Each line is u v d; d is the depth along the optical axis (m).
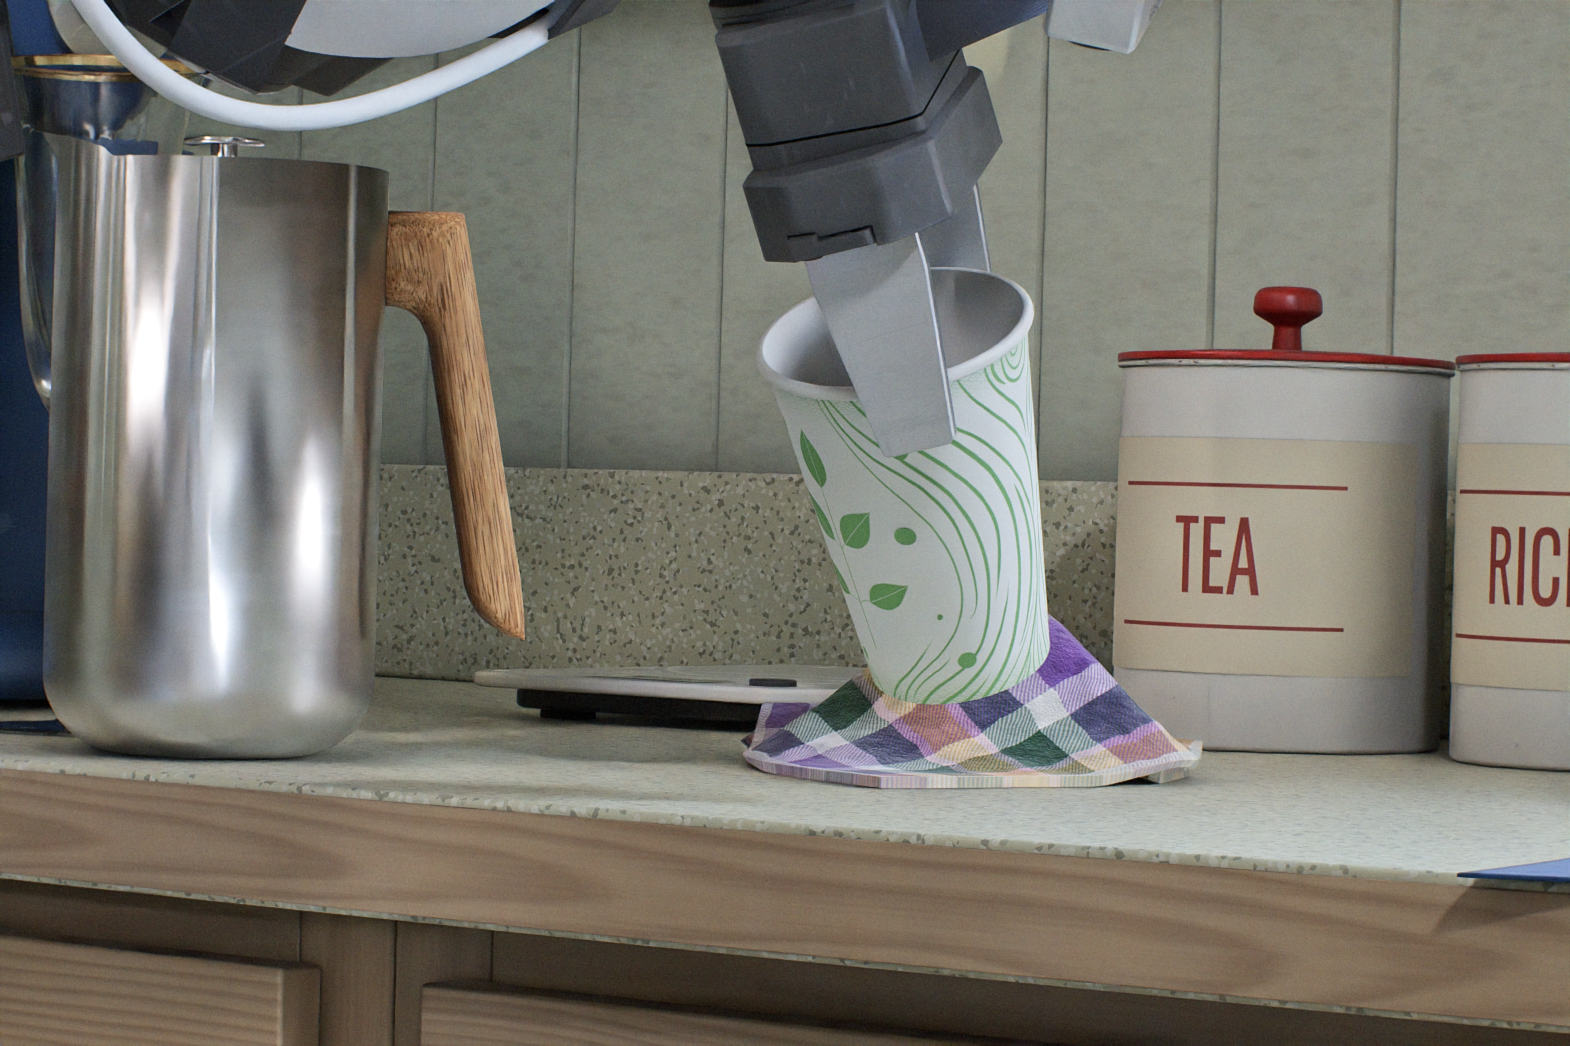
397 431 2.183
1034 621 1.339
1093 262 1.957
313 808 1.363
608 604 2.081
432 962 1.396
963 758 1.475
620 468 2.104
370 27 1.033
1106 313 1.953
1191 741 1.519
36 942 1.467
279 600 1.455
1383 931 1.154
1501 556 1.634
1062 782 1.455
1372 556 1.698
